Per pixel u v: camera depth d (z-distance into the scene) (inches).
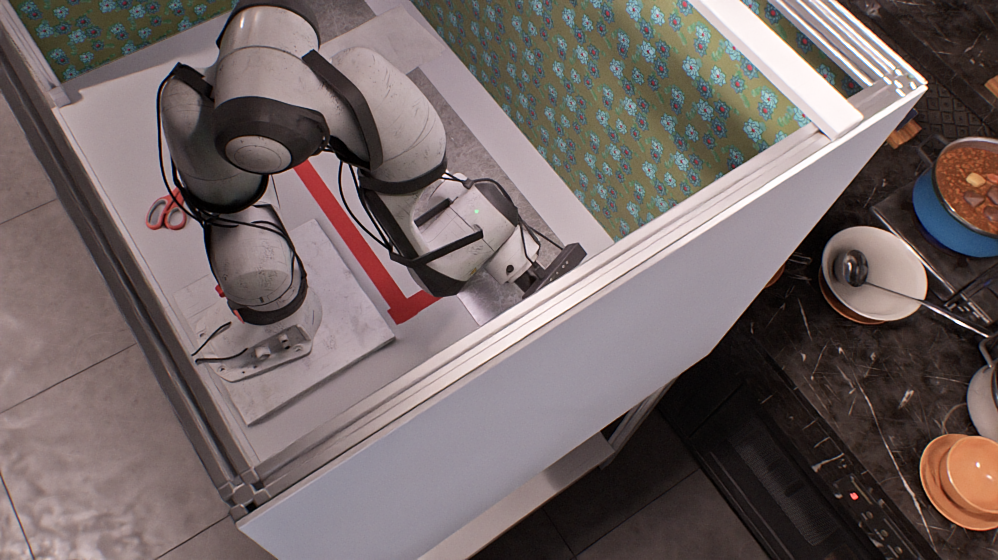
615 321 32.04
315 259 60.47
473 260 45.80
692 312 41.15
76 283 97.63
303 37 35.38
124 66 68.23
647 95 49.59
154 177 63.52
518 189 64.80
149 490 87.28
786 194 32.56
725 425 80.15
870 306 66.54
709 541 88.25
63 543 84.39
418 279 45.78
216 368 55.87
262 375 56.20
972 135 70.94
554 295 27.76
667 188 52.96
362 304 59.05
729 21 33.00
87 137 64.83
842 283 66.52
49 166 28.81
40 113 29.80
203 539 85.36
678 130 48.71
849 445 62.14
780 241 40.27
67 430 89.66
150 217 61.60
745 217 31.38
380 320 58.56
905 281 66.36
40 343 93.99
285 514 25.38
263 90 33.23
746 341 67.26
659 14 44.75
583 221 63.96
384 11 72.66
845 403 63.67
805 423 65.57
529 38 58.38
